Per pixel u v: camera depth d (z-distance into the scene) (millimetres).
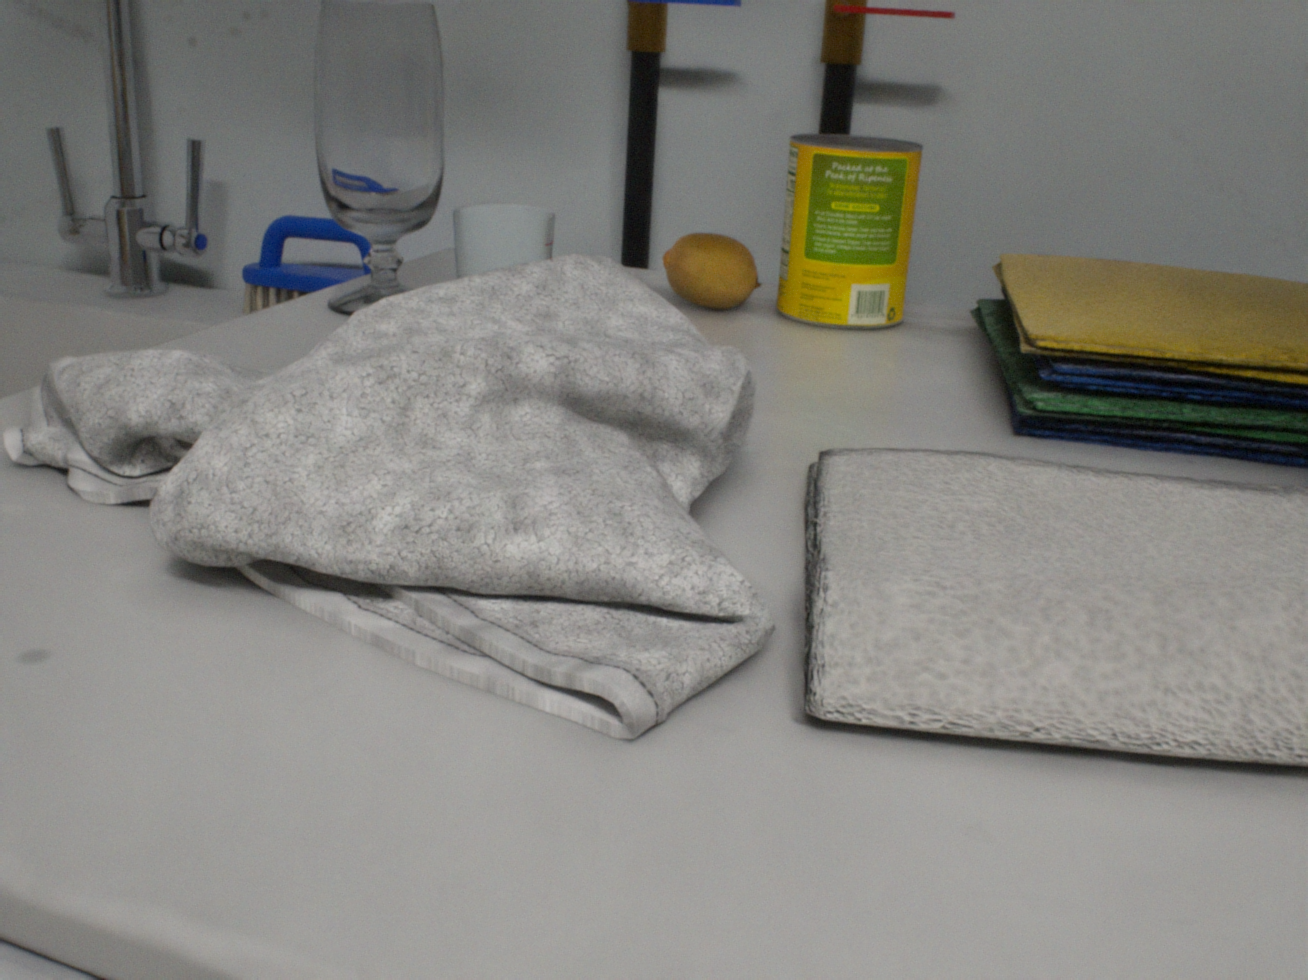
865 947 234
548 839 261
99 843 251
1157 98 794
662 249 943
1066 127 819
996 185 846
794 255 707
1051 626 309
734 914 241
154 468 425
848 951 233
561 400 392
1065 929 241
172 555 382
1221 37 770
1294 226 791
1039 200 840
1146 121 801
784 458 494
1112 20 788
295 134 1018
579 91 924
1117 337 514
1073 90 810
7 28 1081
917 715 296
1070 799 283
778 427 530
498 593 344
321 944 227
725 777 285
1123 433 530
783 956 231
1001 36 814
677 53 891
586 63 916
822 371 618
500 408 380
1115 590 319
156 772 275
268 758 283
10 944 254
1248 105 777
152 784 271
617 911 241
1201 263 818
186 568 374
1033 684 297
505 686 312
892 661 306
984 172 846
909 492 427
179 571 371
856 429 533
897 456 461
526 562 335
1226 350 502
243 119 1030
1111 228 830
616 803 274
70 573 366
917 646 308
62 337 1014
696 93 895
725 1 796
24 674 311
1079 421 529
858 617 320
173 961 230
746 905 244
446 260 836
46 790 266
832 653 311
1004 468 448
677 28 885
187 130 1052
